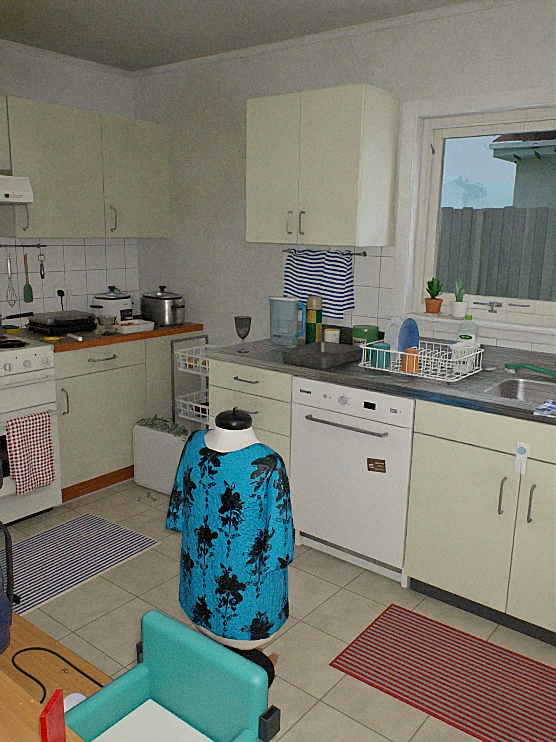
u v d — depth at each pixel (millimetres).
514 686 2139
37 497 3241
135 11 2854
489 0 2607
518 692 2111
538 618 2301
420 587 2680
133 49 3471
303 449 2860
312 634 2401
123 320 3771
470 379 2634
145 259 4224
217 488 1907
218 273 3831
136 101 4034
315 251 3294
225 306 3839
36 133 3236
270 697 2074
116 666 2206
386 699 2075
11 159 3157
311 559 2945
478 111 2737
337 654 2290
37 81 3541
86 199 3520
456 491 2423
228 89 3556
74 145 3413
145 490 3677
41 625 2423
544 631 2372
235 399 3077
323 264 3281
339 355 2823
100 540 3070
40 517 3313
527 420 2212
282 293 3551
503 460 2287
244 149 3554
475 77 2712
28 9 2856
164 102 3882
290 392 2855
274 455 1892
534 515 2249
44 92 3582
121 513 3377
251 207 3168
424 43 2825
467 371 2594
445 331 2971
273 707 1155
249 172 3140
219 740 1204
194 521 2005
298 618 2497
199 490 1963
